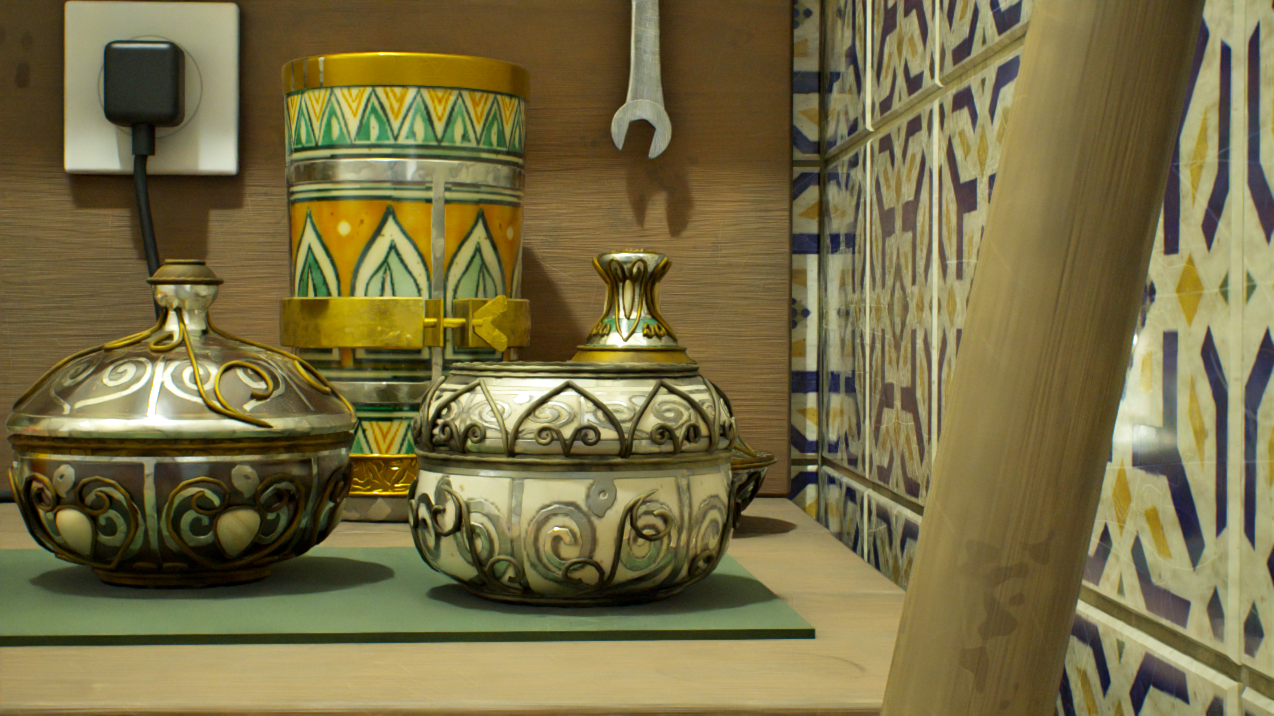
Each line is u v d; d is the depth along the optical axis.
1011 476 0.262
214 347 0.596
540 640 0.513
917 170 0.707
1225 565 0.377
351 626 0.518
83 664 0.474
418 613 0.543
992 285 0.268
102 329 0.939
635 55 0.933
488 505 0.541
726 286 0.951
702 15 0.949
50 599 0.567
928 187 0.685
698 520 0.552
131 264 0.940
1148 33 0.262
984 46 0.596
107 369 0.579
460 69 0.816
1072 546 0.265
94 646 0.501
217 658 0.484
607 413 0.538
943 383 0.659
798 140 0.965
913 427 0.714
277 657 0.486
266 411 0.576
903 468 0.735
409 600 0.568
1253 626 0.362
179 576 0.586
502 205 0.838
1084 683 0.479
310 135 0.824
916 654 0.268
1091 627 0.472
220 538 0.571
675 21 0.948
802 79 0.965
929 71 0.687
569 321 0.948
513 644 0.508
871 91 0.817
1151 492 0.425
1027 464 0.262
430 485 0.559
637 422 0.539
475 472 0.545
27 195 0.937
